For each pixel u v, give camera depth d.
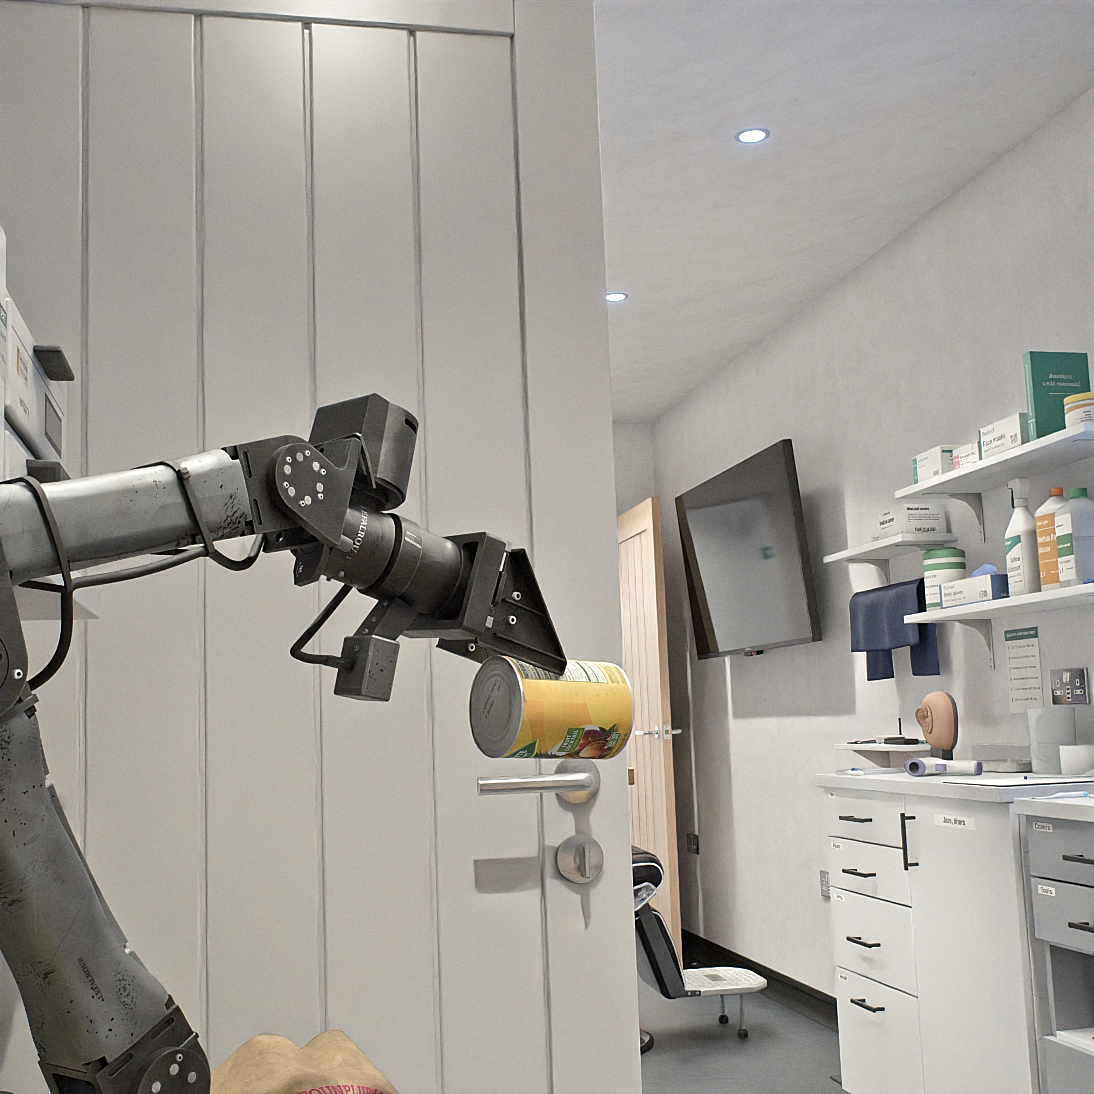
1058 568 3.054
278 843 1.413
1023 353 3.434
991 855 2.758
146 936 1.375
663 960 4.383
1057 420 3.074
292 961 1.401
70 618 0.746
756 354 5.219
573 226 1.562
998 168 3.538
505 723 0.988
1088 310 3.168
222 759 1.412
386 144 1.535
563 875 1.456
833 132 3.341
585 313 1.552
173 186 1.478
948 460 3.501
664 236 4.022
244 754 1.418
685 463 6.071
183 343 1.459
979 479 3.421
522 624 0.981
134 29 1.491
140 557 1.421
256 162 1.501
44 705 1.382
